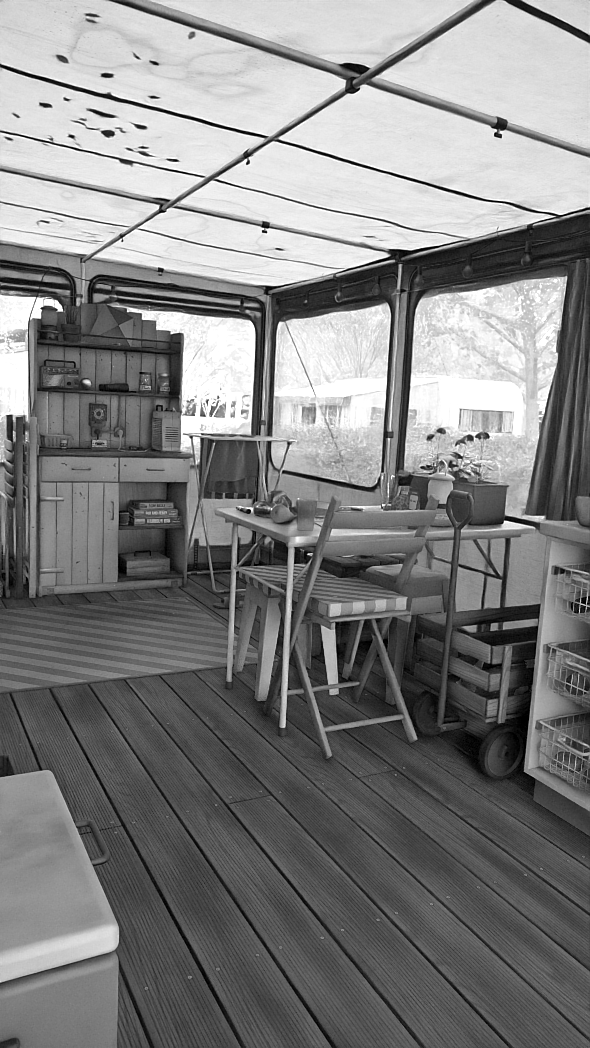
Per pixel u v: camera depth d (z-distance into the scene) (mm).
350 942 1671
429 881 1903
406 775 2456
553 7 1535
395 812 2224
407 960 1625
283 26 1750
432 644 2715
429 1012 1486
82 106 2233
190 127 2345
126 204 3366
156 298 4887
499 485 2990
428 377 19253
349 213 3125
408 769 2496
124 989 1506
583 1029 1463
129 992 1517
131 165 2769
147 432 4923
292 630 2663
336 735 2732
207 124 2310
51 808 1330
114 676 3191
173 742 2608
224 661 3446
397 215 3104
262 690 3012
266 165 2637
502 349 38847
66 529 4397
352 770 2472
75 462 4359
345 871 1933
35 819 1293
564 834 2152
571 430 2899
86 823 1322
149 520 4673
